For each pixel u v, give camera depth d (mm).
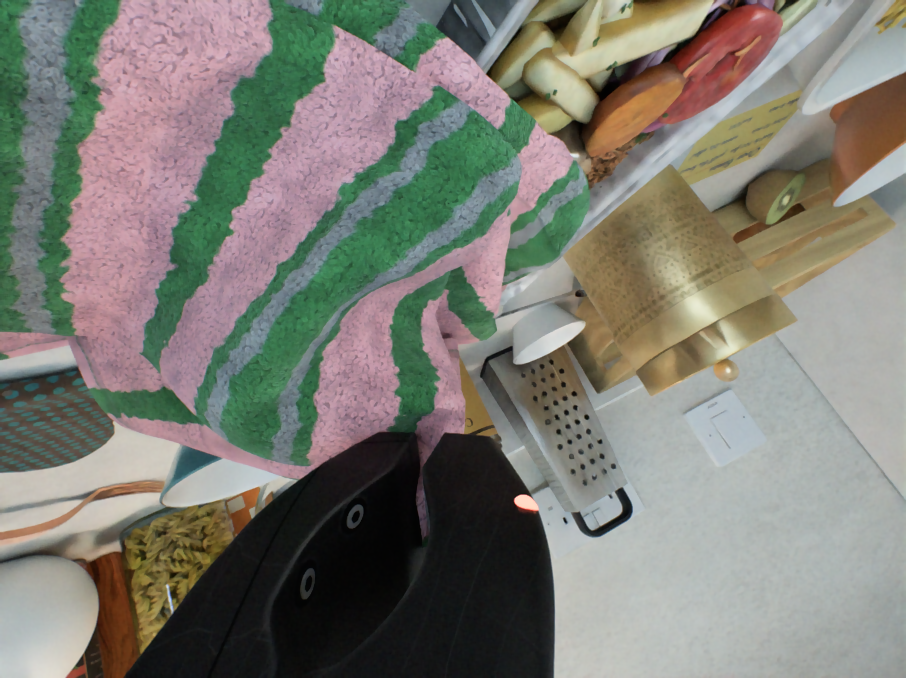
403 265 119
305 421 128
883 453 600
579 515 520
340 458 121
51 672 376
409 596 75
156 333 141
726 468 625
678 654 551
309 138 115
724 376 297
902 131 300
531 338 460
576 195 157
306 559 87
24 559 406
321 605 93
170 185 118
